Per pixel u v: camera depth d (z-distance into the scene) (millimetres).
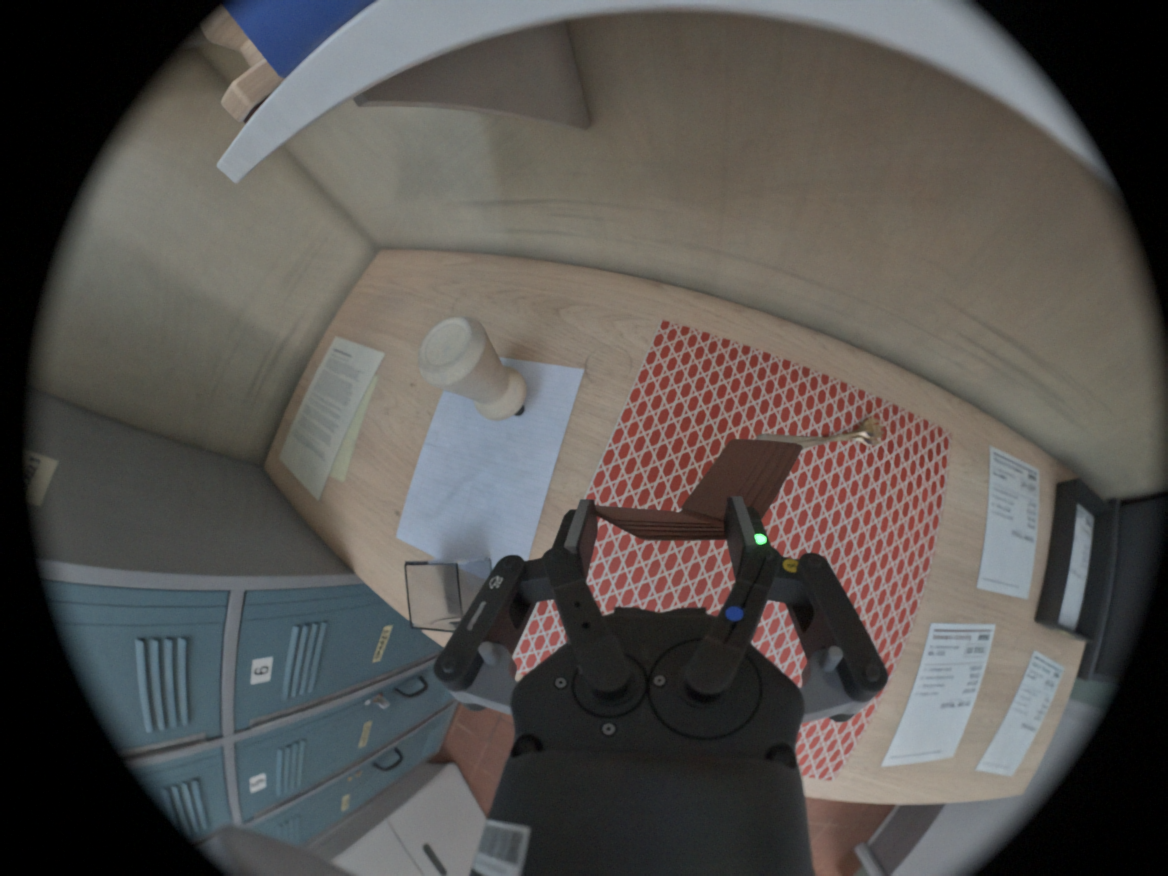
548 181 347
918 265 223
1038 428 249
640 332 441
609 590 357
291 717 296
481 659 91
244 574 244
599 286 475
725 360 406
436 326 283
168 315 268
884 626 278
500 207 420
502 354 472
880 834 470
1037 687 158
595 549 373
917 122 113
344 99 50
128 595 103
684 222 340
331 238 530
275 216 390
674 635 91
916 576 284
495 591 113
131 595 106
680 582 346
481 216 452
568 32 156
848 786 219
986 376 266
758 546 119
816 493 342
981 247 158
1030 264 127
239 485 402
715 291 432
